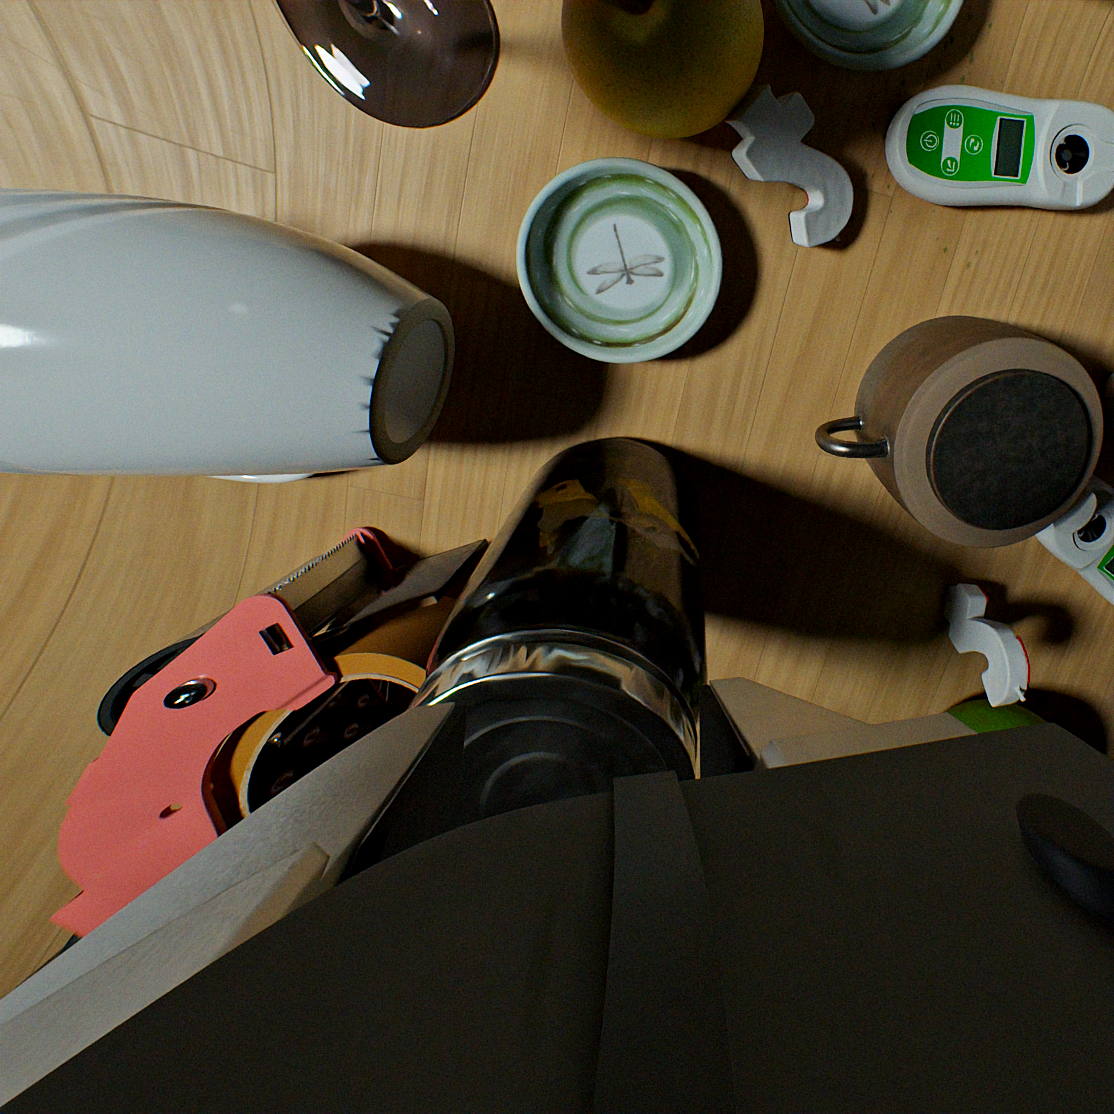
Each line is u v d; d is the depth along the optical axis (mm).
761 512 334
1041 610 371
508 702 150
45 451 195
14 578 303
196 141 264
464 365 297
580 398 307
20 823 329
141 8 255
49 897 339
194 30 256
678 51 202
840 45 267
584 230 279
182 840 272
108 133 263
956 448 259
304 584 269
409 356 231
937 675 375
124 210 202
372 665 264
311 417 201
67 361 184
